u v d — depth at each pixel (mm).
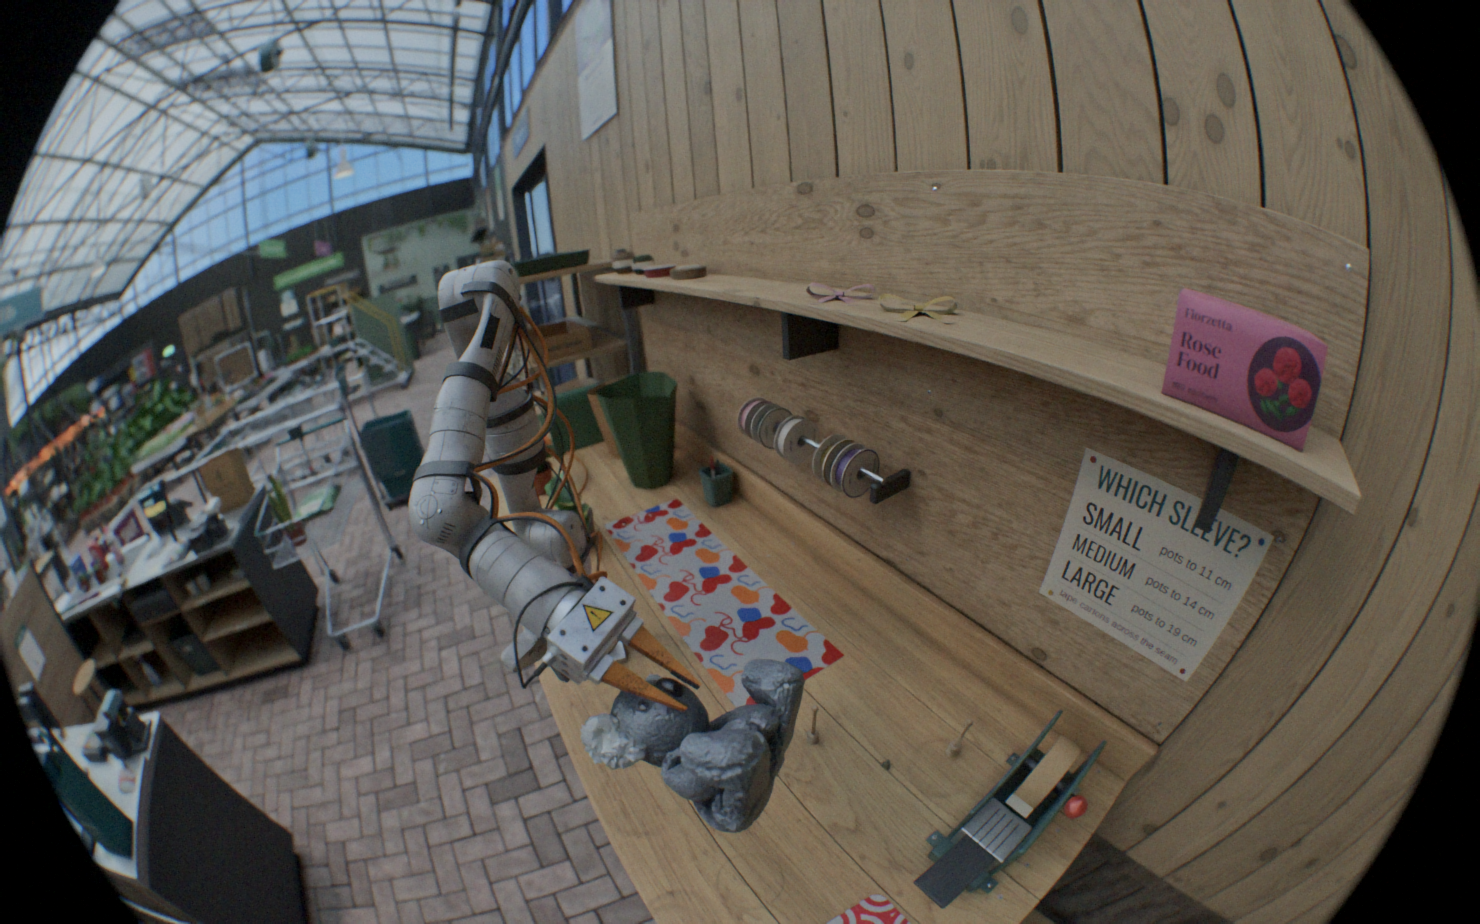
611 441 1667
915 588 875
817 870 488
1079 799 341
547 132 2357
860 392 885
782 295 790
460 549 465
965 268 604
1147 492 449
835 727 719
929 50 500
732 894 463
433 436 468
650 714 415
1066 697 586
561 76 1893
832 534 1065
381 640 1958
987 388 639
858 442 932
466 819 1178
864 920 400
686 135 1132
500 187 4699
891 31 531
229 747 1056
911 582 892
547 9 1857
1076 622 579
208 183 5617
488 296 533
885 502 912
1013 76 421
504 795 1300
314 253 8769
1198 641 389
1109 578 519
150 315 5649
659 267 1222
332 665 1743
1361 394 161
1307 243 180
